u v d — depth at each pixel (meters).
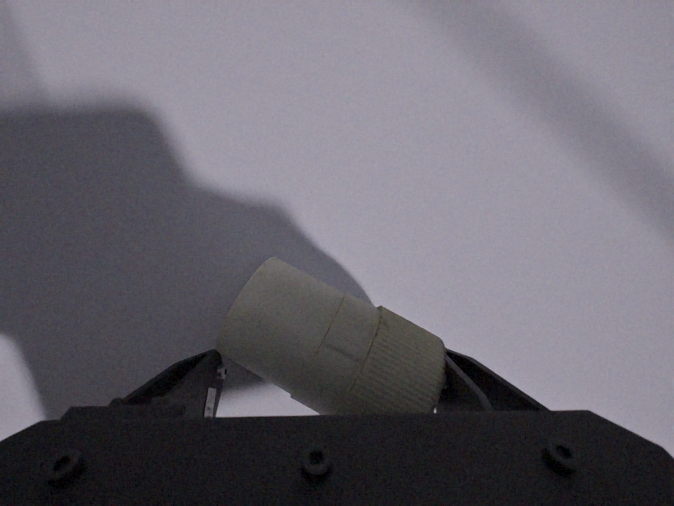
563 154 0.195
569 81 0.208
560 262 0.178
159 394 0.104
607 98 0.210
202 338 0.141
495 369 0.160
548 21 0.216
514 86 0.199
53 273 0.137
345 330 0.107
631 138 0.206
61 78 0.155
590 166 0.196
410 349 0.107
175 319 0.141
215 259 0.149
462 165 0.181
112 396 0.131
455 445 0.050
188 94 0.164
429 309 0.161
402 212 0.169
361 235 0.163
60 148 0.148
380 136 0.177
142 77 0.162
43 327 0.132
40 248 0.138
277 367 0.106
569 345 0.169
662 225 0.195
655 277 0.187
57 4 0.163
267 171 0.162
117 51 0.163
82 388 0.130
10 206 0.140
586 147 0.199
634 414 0.166
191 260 0.147
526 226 0.180
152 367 0.136
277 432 0.053
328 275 0.156
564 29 0.217
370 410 0.100
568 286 0.176
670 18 0.237
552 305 0.172
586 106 0.206
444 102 0.188
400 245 0.165
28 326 0.132
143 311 0.140
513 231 0.178
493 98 0.195
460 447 0.050
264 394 0.141
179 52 0.168
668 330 0.180
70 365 0.131
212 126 0.162
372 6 0.195
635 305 0.180
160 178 0.153
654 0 0.238
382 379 0.101
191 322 0.142
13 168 0.143
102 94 0.157
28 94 0.151
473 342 0.161
